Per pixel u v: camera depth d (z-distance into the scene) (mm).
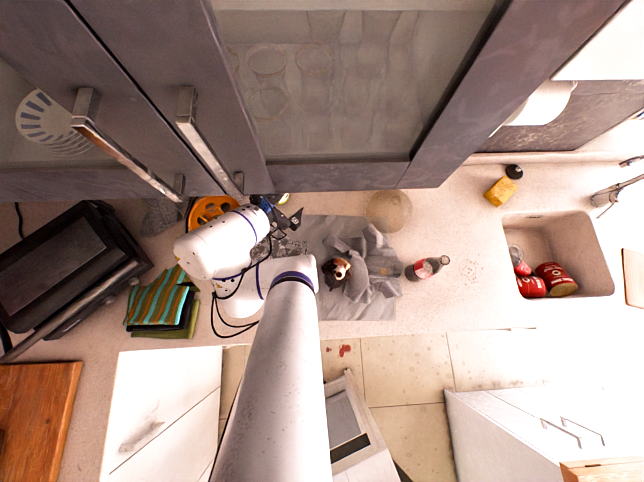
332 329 715
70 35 158
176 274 730
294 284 428
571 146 829
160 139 256
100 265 632
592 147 950
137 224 778
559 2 155
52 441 603
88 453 617
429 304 743
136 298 699
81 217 657
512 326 734
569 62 196
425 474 1379
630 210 851
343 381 1354
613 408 1129
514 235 995
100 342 685
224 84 198
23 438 602
